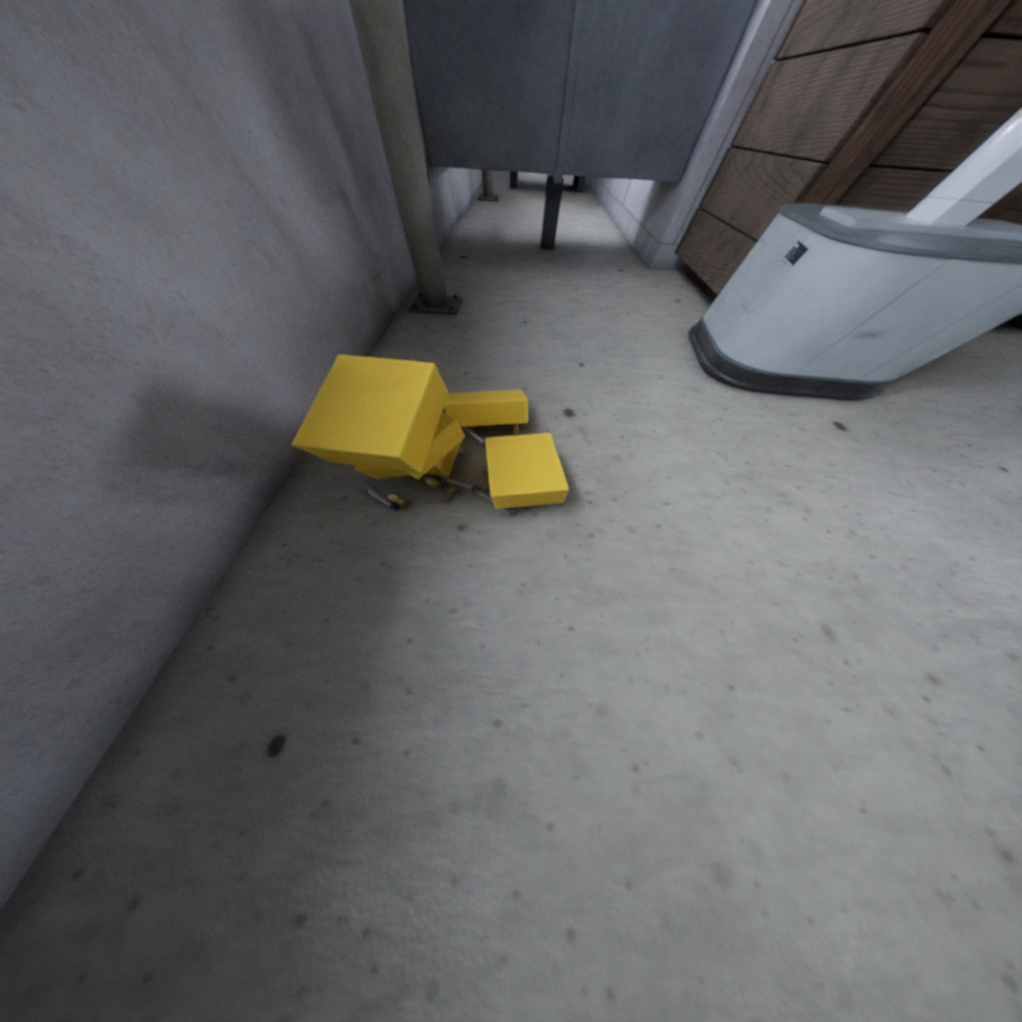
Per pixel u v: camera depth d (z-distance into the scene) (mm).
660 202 1080
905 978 203
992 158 383
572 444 517
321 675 295
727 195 798
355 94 561
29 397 204
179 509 301
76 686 234
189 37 287
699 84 767
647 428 552
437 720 277
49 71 205
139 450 266
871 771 268
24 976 189
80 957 194
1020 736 289
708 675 309
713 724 284
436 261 715
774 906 219
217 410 334
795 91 608
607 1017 189
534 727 277
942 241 408
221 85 319
